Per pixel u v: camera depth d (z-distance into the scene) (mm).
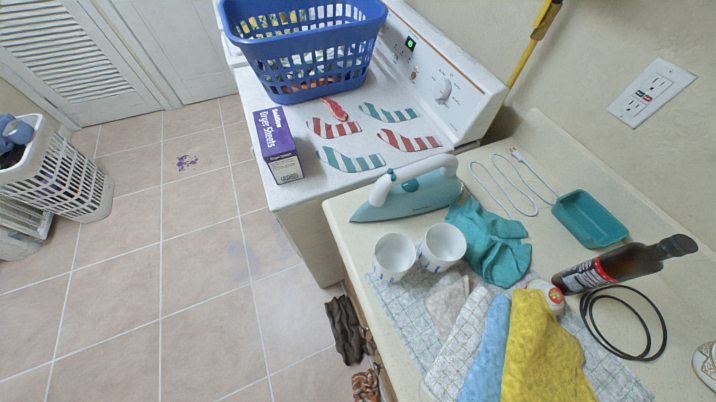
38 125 1292
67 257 1462
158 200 1683
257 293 1370
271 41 607
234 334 1261
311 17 1134
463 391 392
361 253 552
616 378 433
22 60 1610
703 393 426
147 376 1163
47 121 1842
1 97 1584
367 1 777
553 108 641
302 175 651
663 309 499
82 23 1585
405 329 469
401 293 504
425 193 558
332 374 1178
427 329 470
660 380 435
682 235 326
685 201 474
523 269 521
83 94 1877
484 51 775
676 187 479
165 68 1944
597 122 563
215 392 1135
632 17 459
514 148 720
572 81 582
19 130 1184
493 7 701
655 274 537
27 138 1208
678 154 462
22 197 1273
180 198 1694
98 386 1140
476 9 753
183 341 1241
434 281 518
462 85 672
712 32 386
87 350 1214
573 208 620
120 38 1709
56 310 1308
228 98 2287
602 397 418
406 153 716
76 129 2017
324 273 1165
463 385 399
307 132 756
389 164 692
